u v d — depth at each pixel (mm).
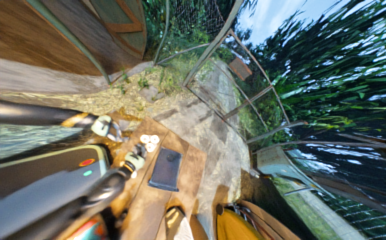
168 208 316
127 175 194
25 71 754
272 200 2426
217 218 996
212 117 2383
